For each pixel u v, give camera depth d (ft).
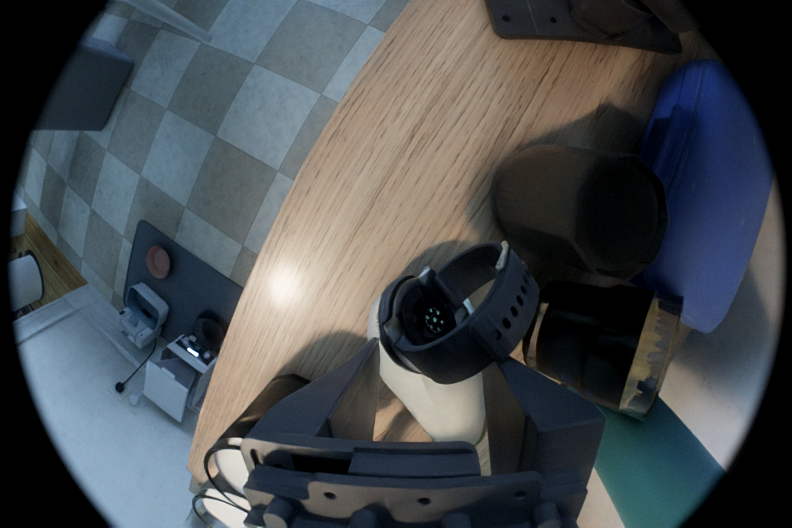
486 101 0.748
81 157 3.594
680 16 0.325
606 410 0.674
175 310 4.104
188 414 3.705
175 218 3.800
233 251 3.878
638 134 0.739
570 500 0.184
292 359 0.930
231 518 0.710
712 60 0.463
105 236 3.900
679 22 0.342
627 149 0.752
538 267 0.842
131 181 3.688
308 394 0.328
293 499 0.203
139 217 3.811
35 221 3.890
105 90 3.012
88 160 3.609
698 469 0.364
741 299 0.741
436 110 0.759
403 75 0.740
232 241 3.849
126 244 3.916
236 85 3.385
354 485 0.195
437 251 0.841
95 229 3.879
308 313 0.893
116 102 3.394
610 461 0.568
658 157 0.598
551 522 0.168
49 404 2.128
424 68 0.733
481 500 0.189
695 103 0.512
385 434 0.986
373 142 0.783
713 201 0.537
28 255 3.997
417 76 0.739
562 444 0.240
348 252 0.849
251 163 3.617
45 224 3.897
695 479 0.349
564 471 0.211
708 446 0.609
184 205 3.756
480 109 0.753
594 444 0.237
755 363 0.580
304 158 3.594
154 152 3.589
